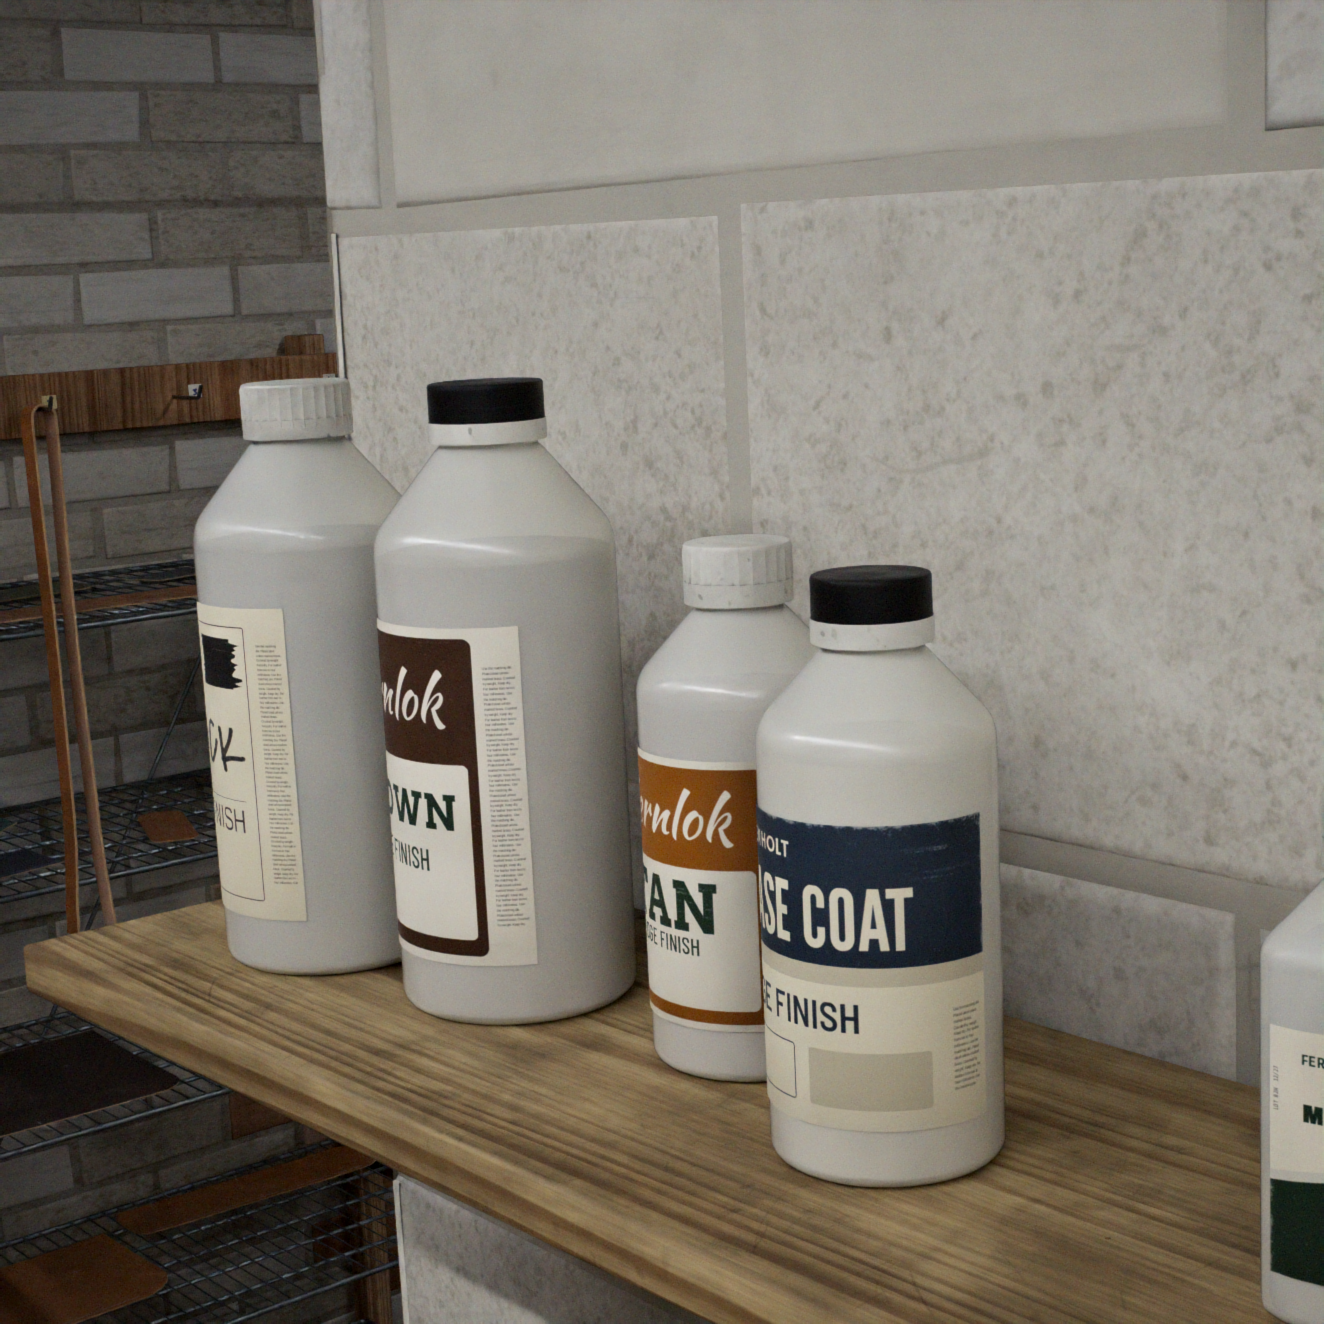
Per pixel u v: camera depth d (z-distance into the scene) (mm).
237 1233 3241
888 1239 612
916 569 648
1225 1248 597
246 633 842
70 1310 2760
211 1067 813
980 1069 645
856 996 633
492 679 773
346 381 861
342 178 1034
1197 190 685
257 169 3093
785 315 827
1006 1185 644
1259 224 670
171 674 3086
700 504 879
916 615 636
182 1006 837
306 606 837
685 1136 691
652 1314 977
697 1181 656
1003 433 756
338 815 852
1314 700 679
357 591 843
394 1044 785
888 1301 576
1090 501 732
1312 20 645
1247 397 681
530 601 771
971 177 753
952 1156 643
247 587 839
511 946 789
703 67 842
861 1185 644
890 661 635
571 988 798
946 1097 639
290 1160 3282
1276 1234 548
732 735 710
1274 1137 545
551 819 786
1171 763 722
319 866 854
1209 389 691
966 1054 641
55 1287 2824
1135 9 693
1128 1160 657
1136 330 709
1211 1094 705
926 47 758
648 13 861
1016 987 786
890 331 789
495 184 948
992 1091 652
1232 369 684
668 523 895
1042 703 760
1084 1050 748
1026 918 778
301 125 3128
